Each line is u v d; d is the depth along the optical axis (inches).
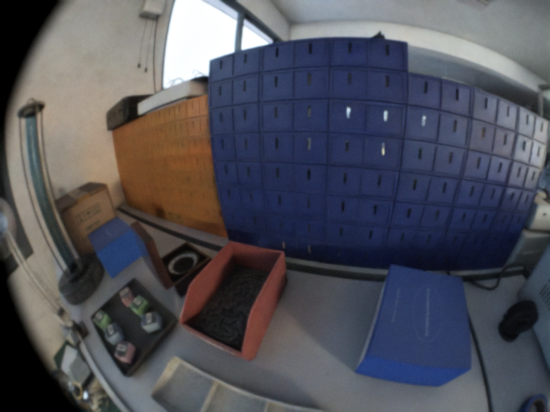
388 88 9.08
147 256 7.81
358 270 13.78
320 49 8.87
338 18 81.51
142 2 10.48
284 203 13.20
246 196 13.66
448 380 4.09
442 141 9.42
